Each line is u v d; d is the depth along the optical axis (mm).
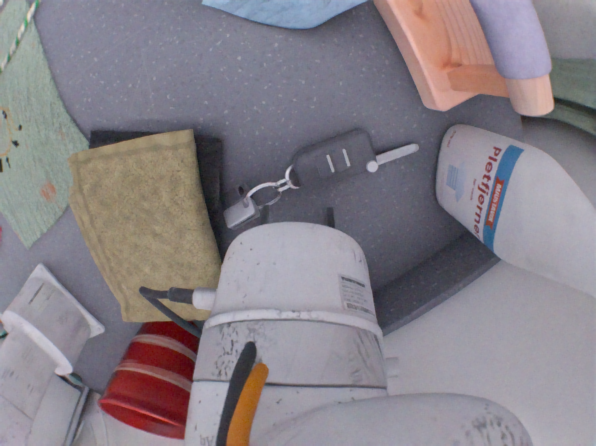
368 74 160
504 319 155
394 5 117
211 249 183
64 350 192
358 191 203
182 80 152
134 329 268
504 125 180
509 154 114
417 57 136
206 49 143
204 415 58
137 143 147
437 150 190
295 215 209
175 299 113
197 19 131
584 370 70
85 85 139
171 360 193
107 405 155
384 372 75
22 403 104
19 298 175
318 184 182
